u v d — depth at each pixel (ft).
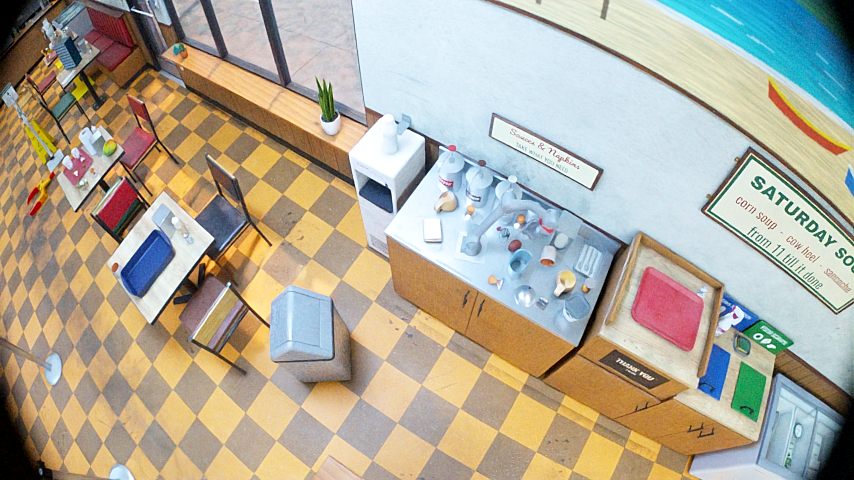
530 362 8.023
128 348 8.749
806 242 4.002
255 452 7.801
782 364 5.885
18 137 13.369
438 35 5.826
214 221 9.002
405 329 9.410
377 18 6.202
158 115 13.122
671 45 3.785
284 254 10.316
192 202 11.109
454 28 5.562
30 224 10.628
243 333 9.221
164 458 7.421
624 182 5.805
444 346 9.216
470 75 6.097
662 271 6.105
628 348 5.485
